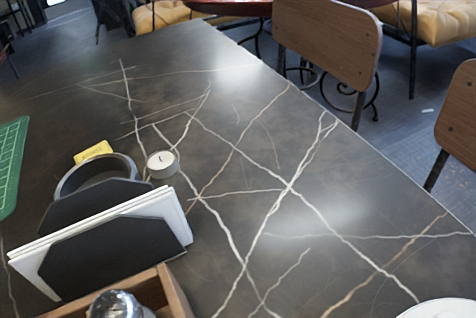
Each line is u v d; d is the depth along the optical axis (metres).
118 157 0.366
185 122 0.462
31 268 0.223
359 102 0.639
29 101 0.613
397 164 1.340
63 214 0.259
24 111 0.580
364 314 0.229
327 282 0.255
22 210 0.362
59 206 0.253
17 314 0.254
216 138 0.424
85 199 0.262
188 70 0.599
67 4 4.879
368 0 0.902
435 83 1.814
